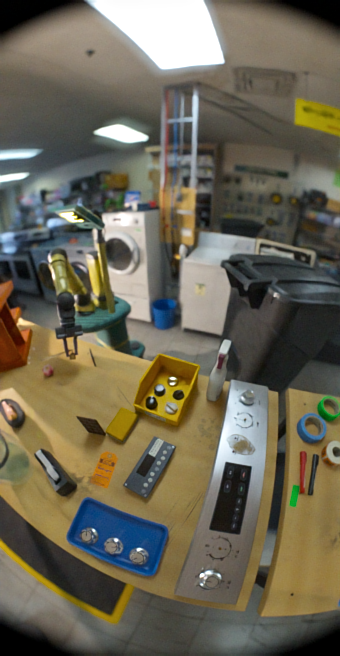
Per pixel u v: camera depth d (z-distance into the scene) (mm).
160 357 804
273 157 2941
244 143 2916
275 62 532
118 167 4013
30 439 550
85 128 1993
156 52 581
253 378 1168
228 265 1039
